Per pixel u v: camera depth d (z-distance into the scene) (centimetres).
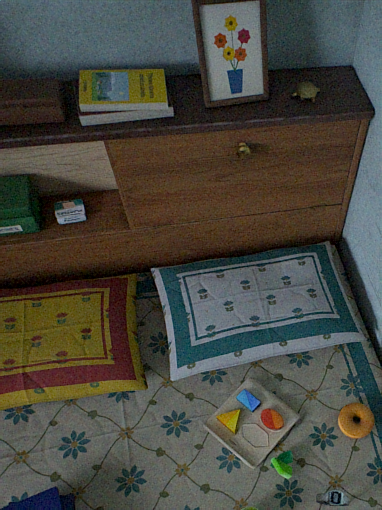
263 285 128.7
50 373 111.5
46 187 125.1
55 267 129.6
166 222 126.1
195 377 125.1
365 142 120.5
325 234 147.7
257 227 136.9
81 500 108.1
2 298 118.6
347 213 142.4
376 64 107.0
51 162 119.3
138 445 115.3
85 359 113.8
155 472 112.7
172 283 127.8
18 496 107.0
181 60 107.5
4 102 92.0
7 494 107.0
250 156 114.7
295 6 103.9
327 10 106.4
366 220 129.4
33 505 99.7
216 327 121.4
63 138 97.1
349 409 121.3
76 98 98.9
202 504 110.5
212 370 126.6
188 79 109.2
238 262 132.6
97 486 109.9
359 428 119.2
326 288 132.2
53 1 91.7
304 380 128.2
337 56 116.4
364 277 138.8
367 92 114.1
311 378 128.7
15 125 96.4
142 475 112.1
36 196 122.2
